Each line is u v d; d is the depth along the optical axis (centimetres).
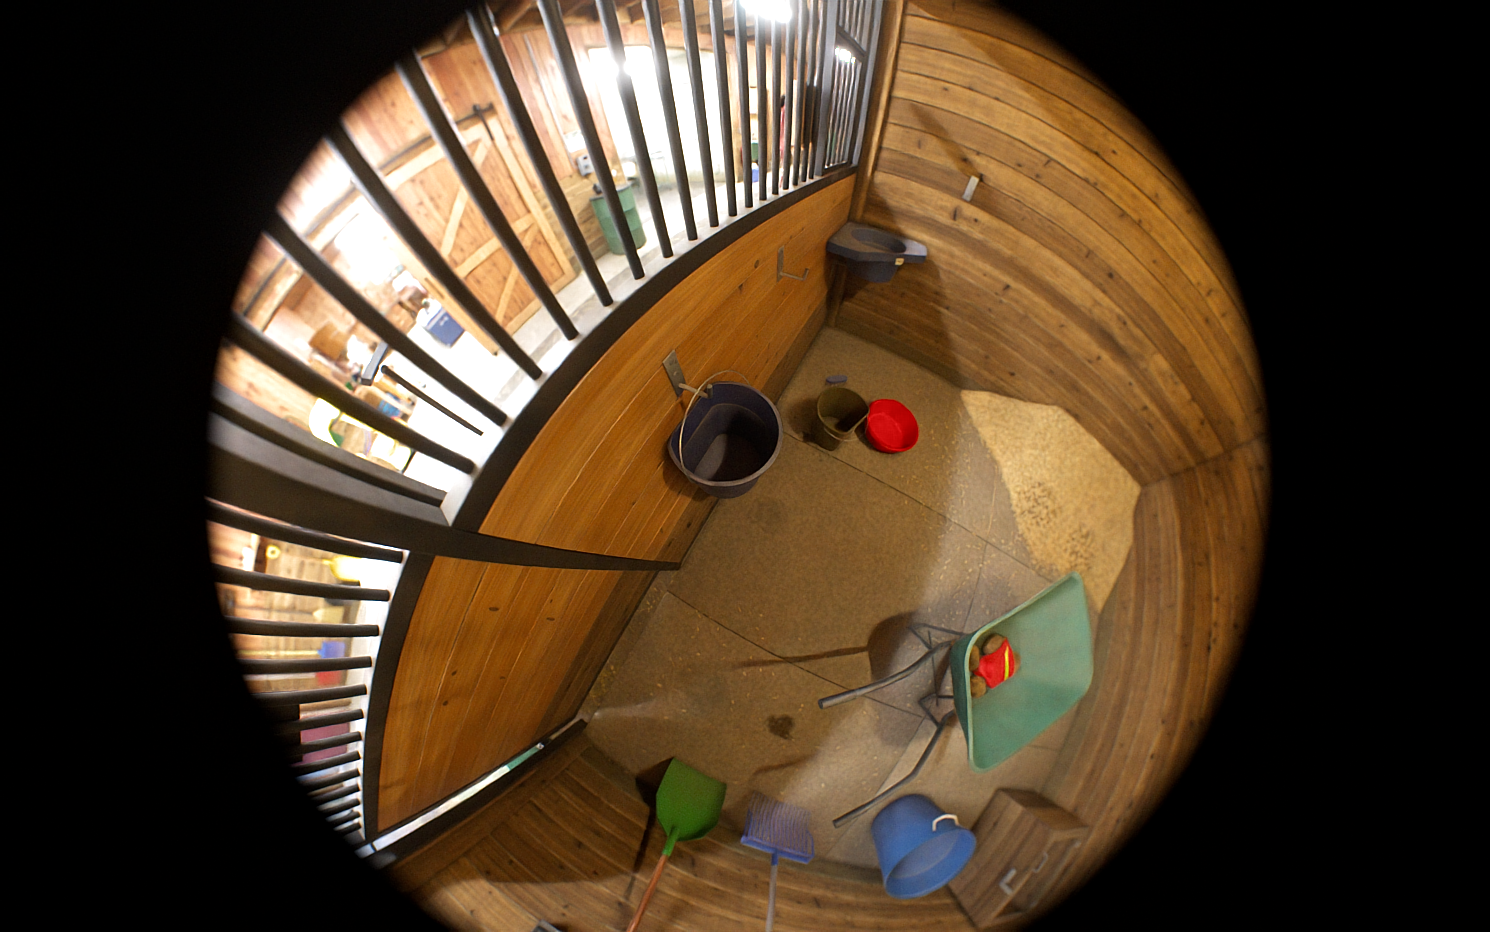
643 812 74.1
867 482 151.9
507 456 29.2
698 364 65.0
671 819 66.2
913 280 129.2
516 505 33.6
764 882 48.2
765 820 82.8
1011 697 68.4
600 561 63.7
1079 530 109.9
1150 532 69.2
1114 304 48.4
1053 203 41.4
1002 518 135.3
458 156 7.1
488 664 42.6
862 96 46.4
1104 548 99.7
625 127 323.7
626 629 130.1
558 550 46.7
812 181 60.2
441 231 107.1
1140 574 68.9
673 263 38.8
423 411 219.8
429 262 11.3
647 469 67.0
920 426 163.3
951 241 94.2
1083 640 56.4
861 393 174.9
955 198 73.3
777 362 128.9
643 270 36.4
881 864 46.0
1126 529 91.3
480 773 39.7
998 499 140.2
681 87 224.2
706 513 141.2
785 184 53.5
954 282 113.1
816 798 86.9
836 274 154.4
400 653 20.4
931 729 95.1
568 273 260.3
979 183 59.2
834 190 77.2
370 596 16.5
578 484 45.6
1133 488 90.5
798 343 150.0
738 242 50.4
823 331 199.0
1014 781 63.5
